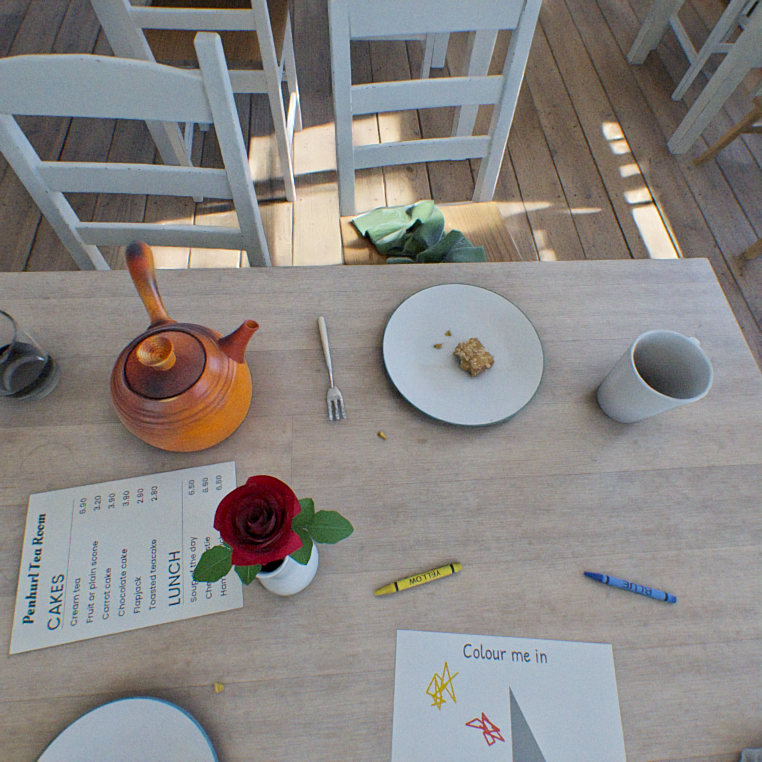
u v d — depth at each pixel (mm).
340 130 887
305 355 557
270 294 593
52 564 444
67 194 1632
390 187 1723
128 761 379
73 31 2040
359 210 1666
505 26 797
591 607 452
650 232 1688
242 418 501
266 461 499
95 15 2100
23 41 1993
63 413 512
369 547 467
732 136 1717
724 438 537
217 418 455
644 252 1645
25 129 1762
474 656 429
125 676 410
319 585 449
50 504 468
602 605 454
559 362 570
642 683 427
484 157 1020
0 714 395
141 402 427
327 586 449
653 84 2078
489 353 542
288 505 261
